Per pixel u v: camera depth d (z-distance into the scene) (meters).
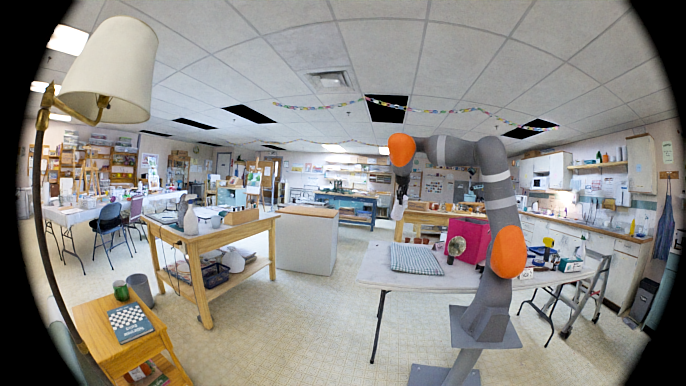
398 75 1.734
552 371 0.472
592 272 0.611
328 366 0.967
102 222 1.047
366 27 1.094
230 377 0.684
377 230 5.098
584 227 1.428
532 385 0.465
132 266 1.318
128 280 0.850
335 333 1.325
